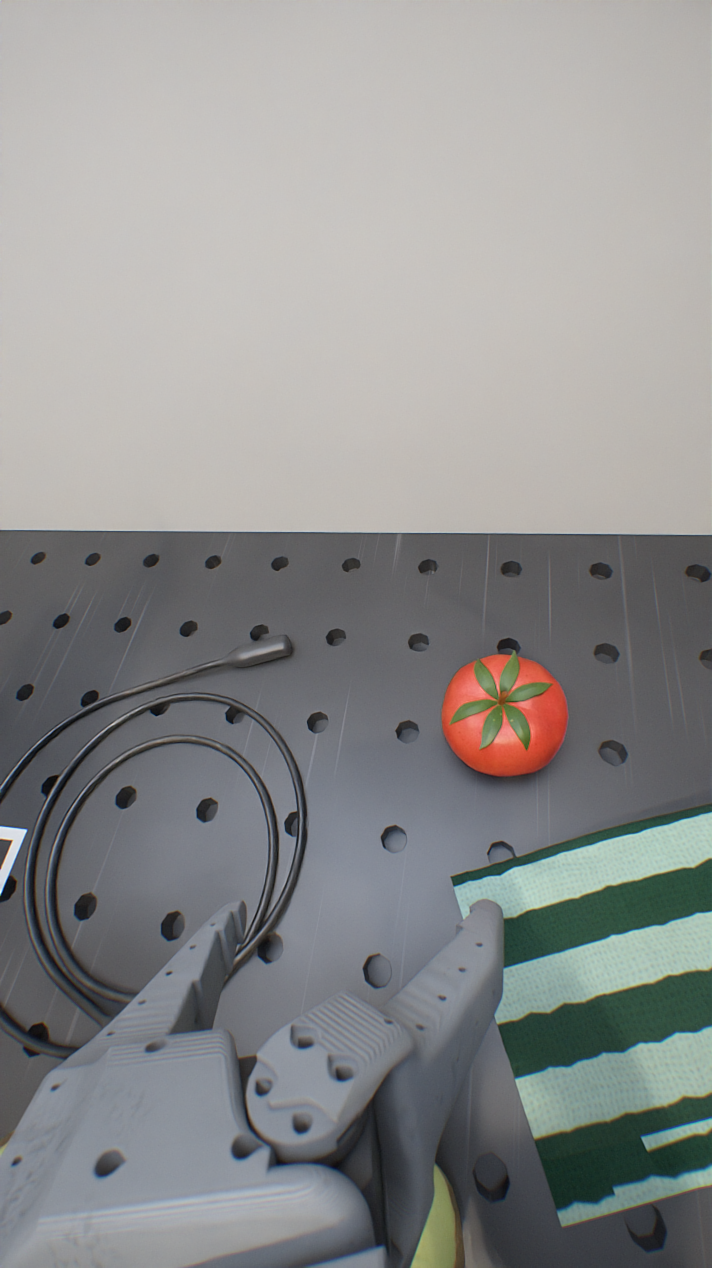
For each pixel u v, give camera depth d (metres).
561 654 0.295
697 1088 0.194
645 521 0.315
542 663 0.295
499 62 0.165
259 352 0.265
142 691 0.337
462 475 0.309
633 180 0.184
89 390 0.304
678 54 0.157
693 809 0.235
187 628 0.364
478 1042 0.125
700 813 0.232
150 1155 0.083
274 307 0.244
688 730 0.262
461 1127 0.205
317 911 0.253
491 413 0.271
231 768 0.299
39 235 0.235
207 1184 0.078
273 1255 0.076
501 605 0.319
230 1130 0.085
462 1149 0.201
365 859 0.261
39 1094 0.104
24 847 0.298
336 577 0.354
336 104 0.180
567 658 0.294
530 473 0.299
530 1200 0.191
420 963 0.234
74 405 0.316
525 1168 0.196
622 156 0.179
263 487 0.347
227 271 0.234
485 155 0.185
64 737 0.331
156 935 0.261
